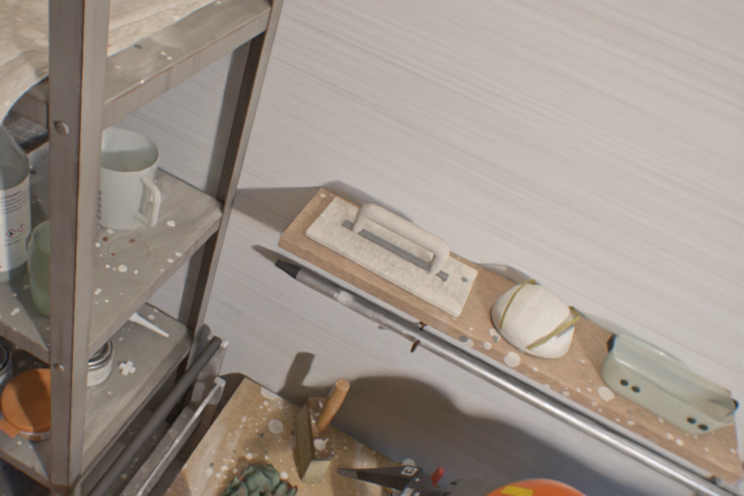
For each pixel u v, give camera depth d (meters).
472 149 0.835
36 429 0.967
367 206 0.858
